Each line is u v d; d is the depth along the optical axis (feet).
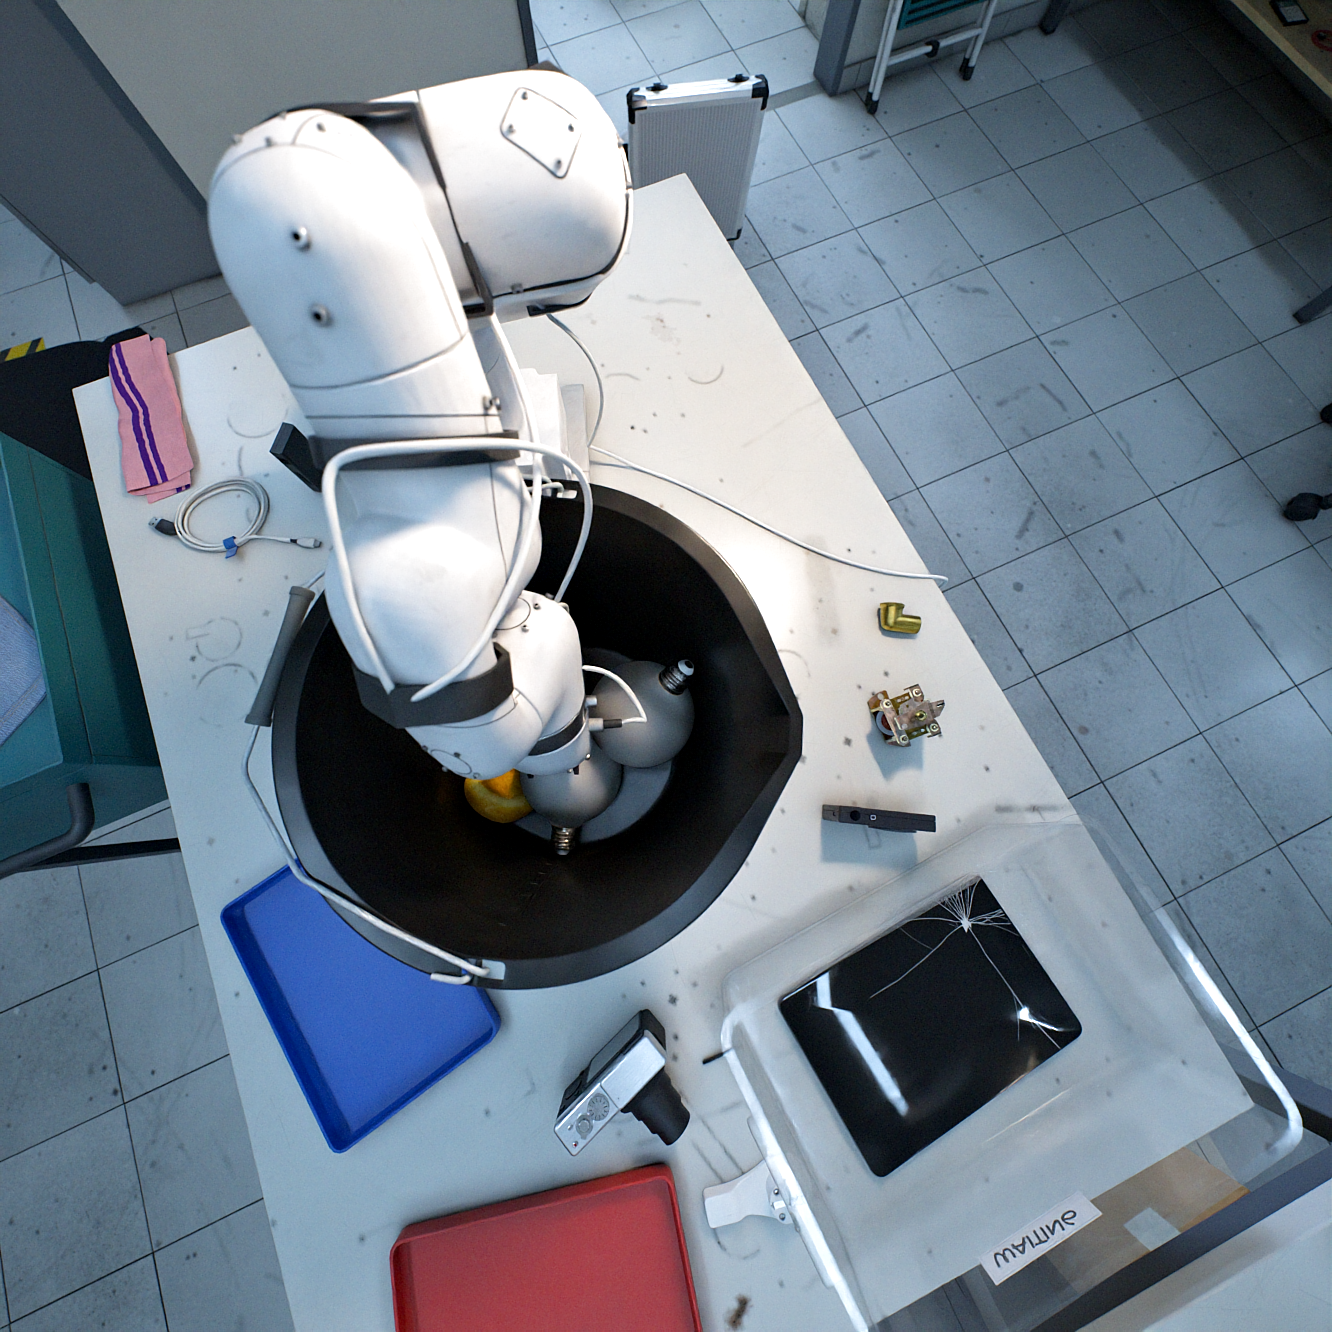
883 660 2.085
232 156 0.601
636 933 1.069
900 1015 1.773
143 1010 4.190
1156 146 6.110
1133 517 5.070
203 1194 3.913
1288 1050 4.064
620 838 1.883
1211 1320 1.668
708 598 1.308
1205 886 4.331
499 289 0.943
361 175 0.608
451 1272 1.649
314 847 1.111
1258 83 6.318
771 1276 1.649
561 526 1.387
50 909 4.363
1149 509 5.088
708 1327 1.622
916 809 1.958
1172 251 5.772
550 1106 1.756
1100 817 4.458
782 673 1.186
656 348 2.421
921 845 1.930
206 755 2.024
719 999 1.823
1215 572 4.938
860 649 2.096
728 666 1.356
